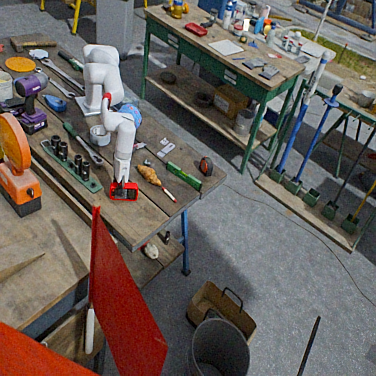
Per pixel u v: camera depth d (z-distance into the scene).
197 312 2.185
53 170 1.806
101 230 1.106
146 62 3.789
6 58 2.402
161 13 3.523
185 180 1.924
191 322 2.265
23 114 1.923
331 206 3.183
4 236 1.404
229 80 3.177
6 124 1.309
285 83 3.225
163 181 1.897
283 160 3.315
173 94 3.746
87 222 1.504
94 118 2.159
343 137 3.549
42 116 1.951
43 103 2.154
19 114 2.012
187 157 2.084
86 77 1.741
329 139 3.817
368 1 8.960
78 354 1.596
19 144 1.301
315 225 3.121
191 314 2.229
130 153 1.598
